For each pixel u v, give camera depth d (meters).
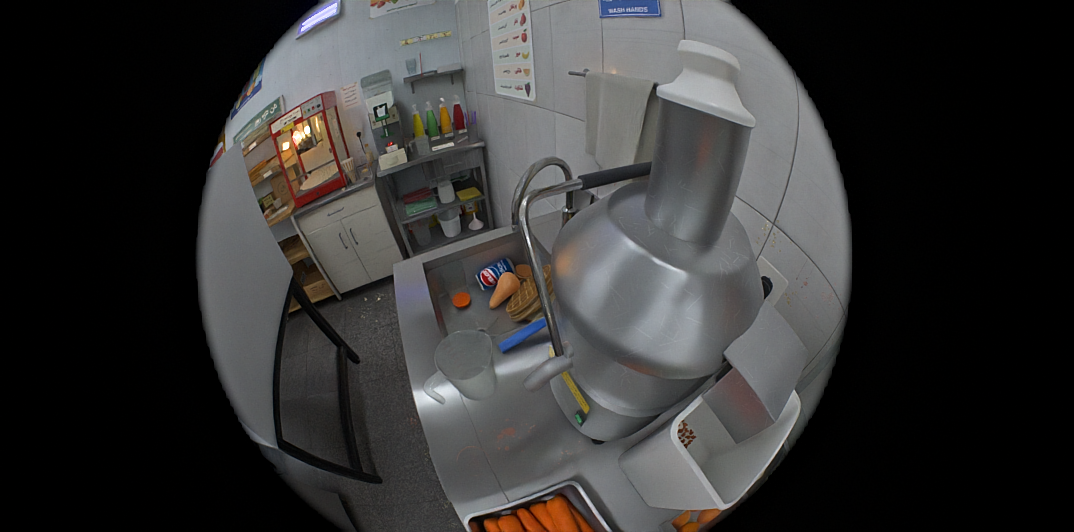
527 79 0.886
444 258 0.778
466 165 1.723
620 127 0.508
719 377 0.169
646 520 0.231
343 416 0.951
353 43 1.127
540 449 0.375
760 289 0.180
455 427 0.409
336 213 1.441
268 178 1.346
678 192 0.171
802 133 0.174
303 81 1.087
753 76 0.215
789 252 0.278
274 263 0.780
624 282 0.189
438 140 1.788
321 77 1.165
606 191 0.745
